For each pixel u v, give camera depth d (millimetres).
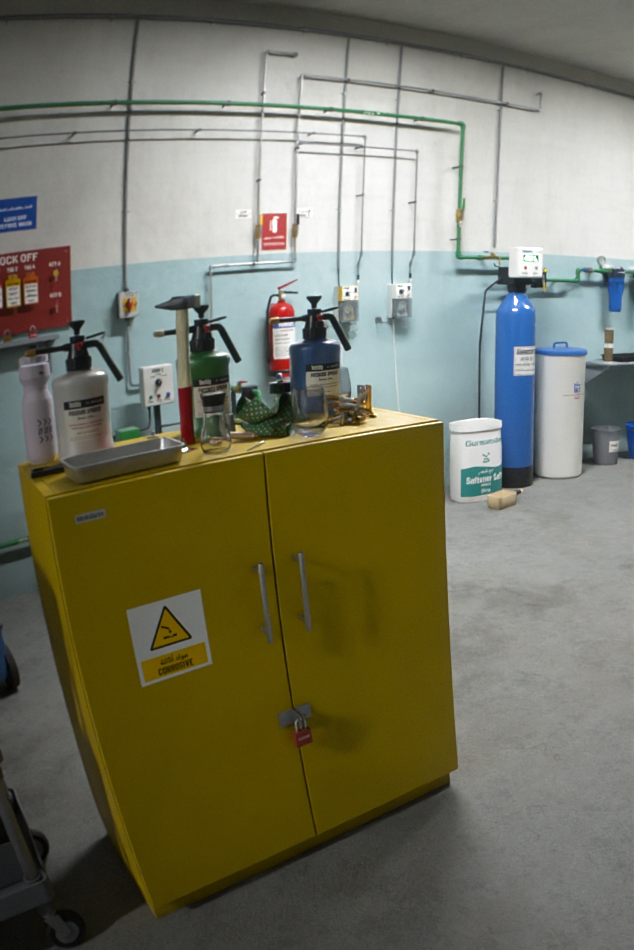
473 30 3944
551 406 5210
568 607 3347
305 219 3801
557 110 4819
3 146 2439
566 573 3720
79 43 2503
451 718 2042
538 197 4956
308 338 1757
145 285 3251
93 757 1442
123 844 1496
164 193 3155
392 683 1863
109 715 1318
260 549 1505
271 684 1602
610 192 5424
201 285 3483
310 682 1680
